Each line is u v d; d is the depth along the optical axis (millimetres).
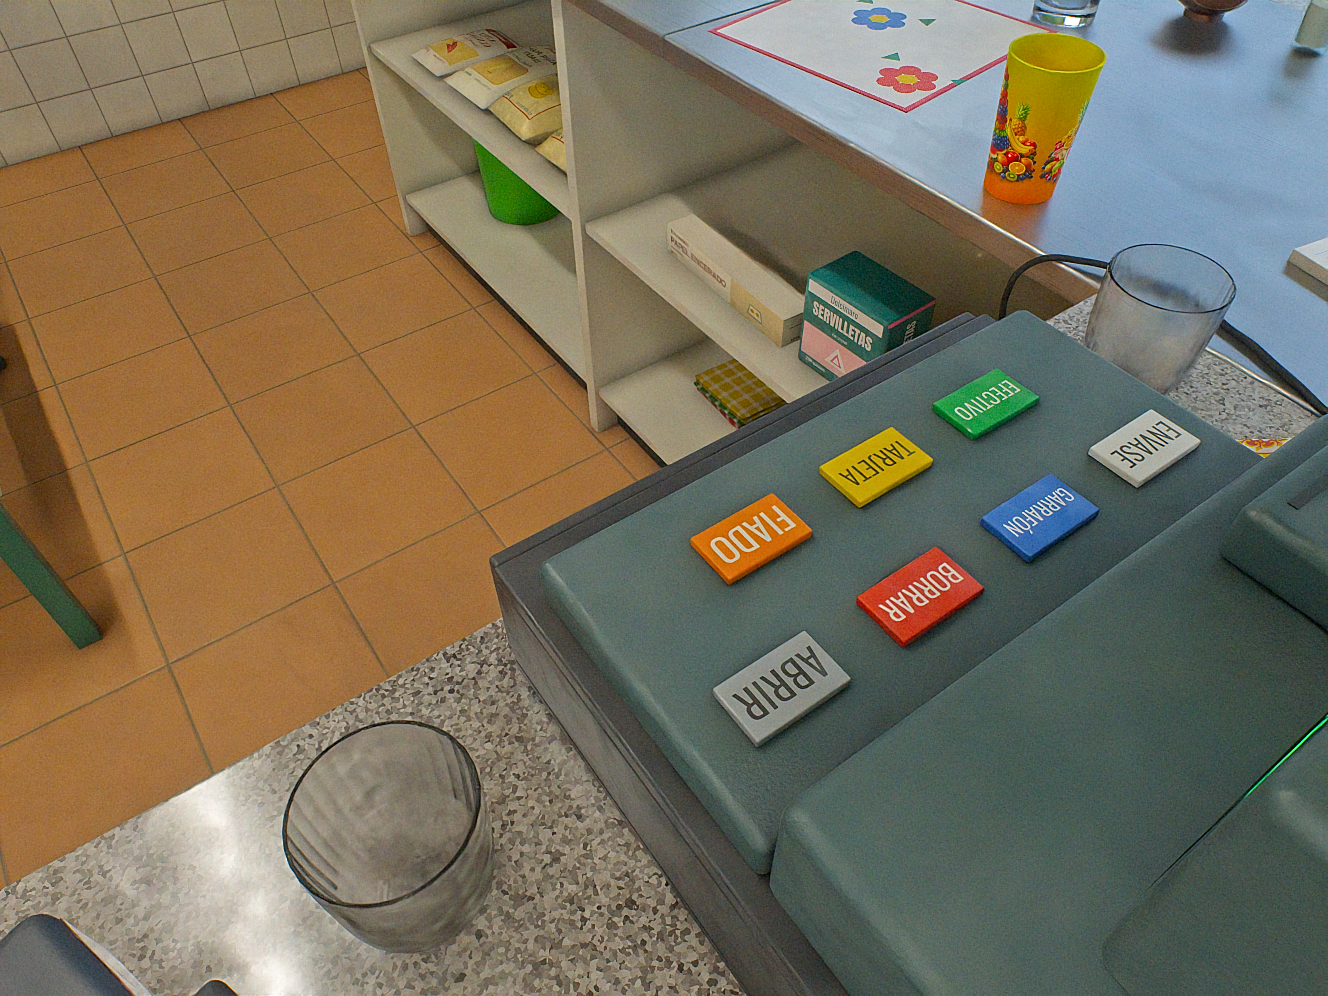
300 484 1912
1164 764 320
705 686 394
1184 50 1097
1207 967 164
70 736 1538
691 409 1872
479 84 1921
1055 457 481
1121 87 1035
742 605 422
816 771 368
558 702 485
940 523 452
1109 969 190
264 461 1958
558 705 488
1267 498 361
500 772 503
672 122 1613
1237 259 813
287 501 1881
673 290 1500
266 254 2471
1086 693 339
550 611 456
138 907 458
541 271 2197
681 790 394
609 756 441
